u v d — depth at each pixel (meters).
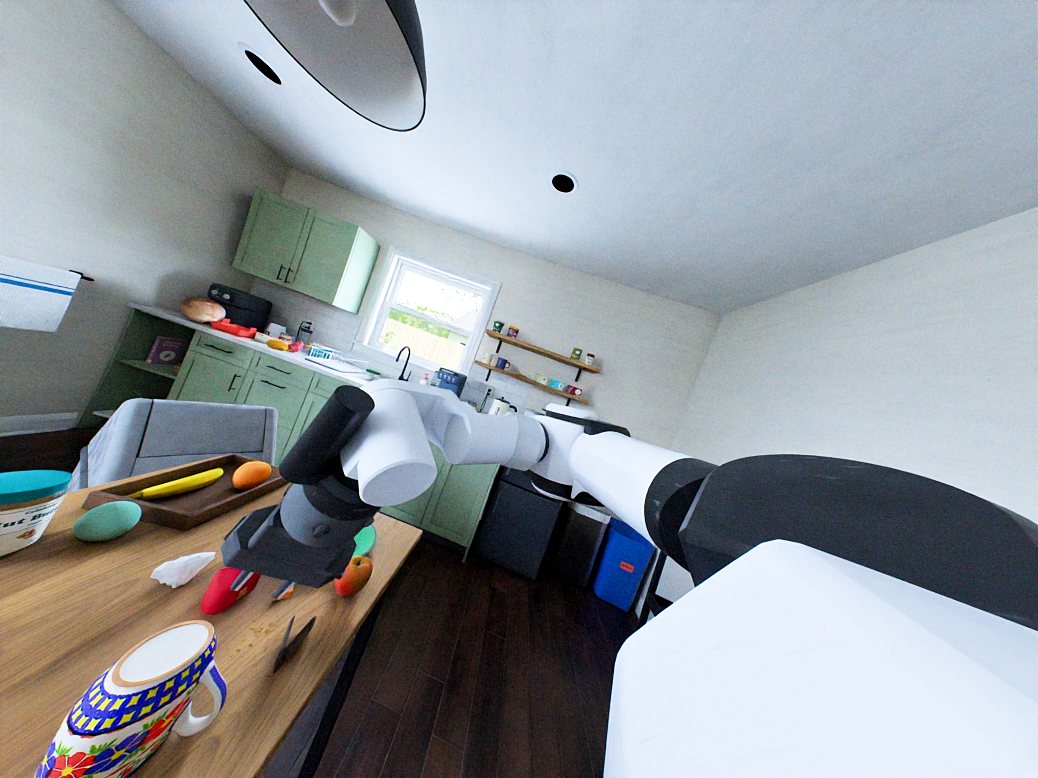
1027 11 0.835
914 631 0.065
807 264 1.652
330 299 2.406
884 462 1.207
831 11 0.857
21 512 0.563
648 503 0.250
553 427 0.411
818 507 0.158
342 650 0.553
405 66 0.610
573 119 1.267
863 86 0.964
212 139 2.301
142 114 2.021
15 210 1.788
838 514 0.152
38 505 0.573
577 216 1.848
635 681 0.078
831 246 1.502
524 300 2.610
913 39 0.879
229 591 0.549
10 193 1.767
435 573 1.825
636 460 0.286
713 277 2.002
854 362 1.421
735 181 1.302
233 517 0.747
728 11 0.887
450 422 0.363
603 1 0.937
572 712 1.396
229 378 2.158
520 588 1.970
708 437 2.088
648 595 1.503
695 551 0.158
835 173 1.187
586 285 2.568
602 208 1.702
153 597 0.552
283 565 0.318
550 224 2.036
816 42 0.903
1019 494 0.973
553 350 2.583
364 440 0.260
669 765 0.060
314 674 0.503
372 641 1.348
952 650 0.062
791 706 0.059
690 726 0.063
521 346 2.472
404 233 2.707
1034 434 0.991
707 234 1.636
